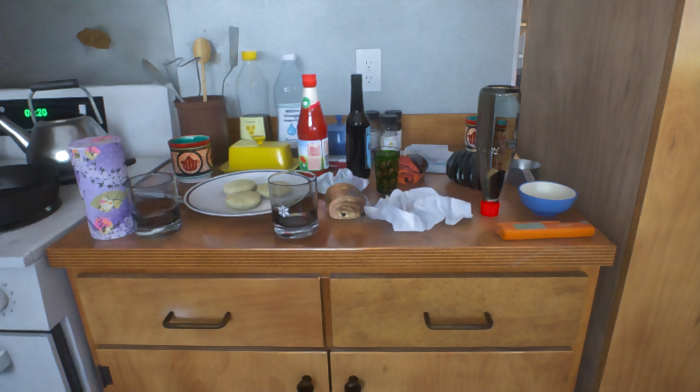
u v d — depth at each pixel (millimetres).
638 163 645
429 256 682
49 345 719
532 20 1060
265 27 1168
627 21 665
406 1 1133
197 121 1074
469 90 1208
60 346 759
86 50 1201
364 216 795
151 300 744
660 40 588
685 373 744
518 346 752
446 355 763
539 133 1031
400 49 1176
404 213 728
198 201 846
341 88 1218
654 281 681
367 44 1174
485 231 725
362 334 753
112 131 1192
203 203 842
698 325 708
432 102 1223
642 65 631
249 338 765
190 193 870
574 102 850
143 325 763
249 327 756
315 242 703
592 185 785
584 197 815
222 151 1128
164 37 1183
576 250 670
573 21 845
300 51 1187
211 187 920
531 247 671
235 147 1041
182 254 696
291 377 793
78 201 892
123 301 747
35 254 689
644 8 621
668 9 570
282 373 790
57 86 1000
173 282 729
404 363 772
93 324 767
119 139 713
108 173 698
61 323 764
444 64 1186
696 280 678
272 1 1144
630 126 664
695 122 591
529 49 1085
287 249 687
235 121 1243
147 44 1191
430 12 1140
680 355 730
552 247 670
